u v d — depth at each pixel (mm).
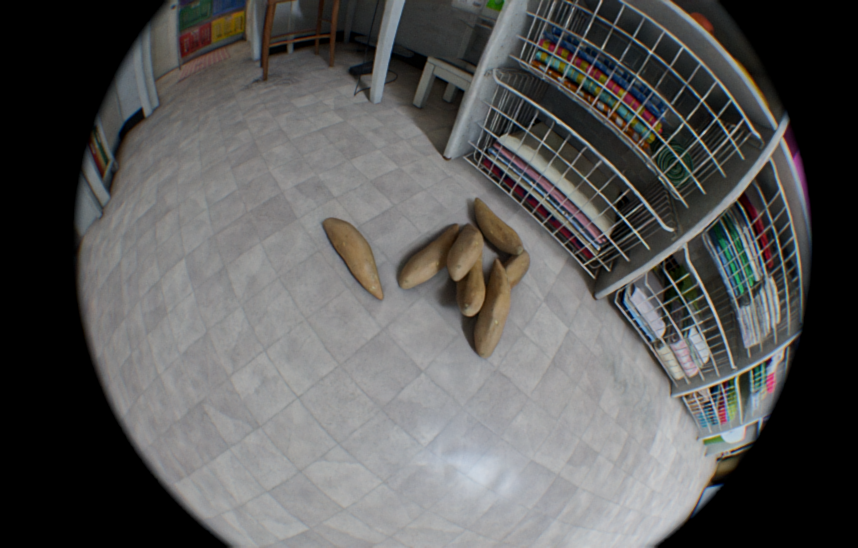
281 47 1009
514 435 344
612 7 290
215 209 400
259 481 163
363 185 562
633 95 321
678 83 397
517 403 383
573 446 341
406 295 448
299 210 474
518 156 600
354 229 432
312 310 378
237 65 859
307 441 251
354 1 1001
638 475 278
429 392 361
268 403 263
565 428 365
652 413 410
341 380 331
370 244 483
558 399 402
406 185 601
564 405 396
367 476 246
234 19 916
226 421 205
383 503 219
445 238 488
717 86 175
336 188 535
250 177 477
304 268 413
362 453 270
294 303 373
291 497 170
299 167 538
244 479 149
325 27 1123
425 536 184
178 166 404
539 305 519
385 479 251
